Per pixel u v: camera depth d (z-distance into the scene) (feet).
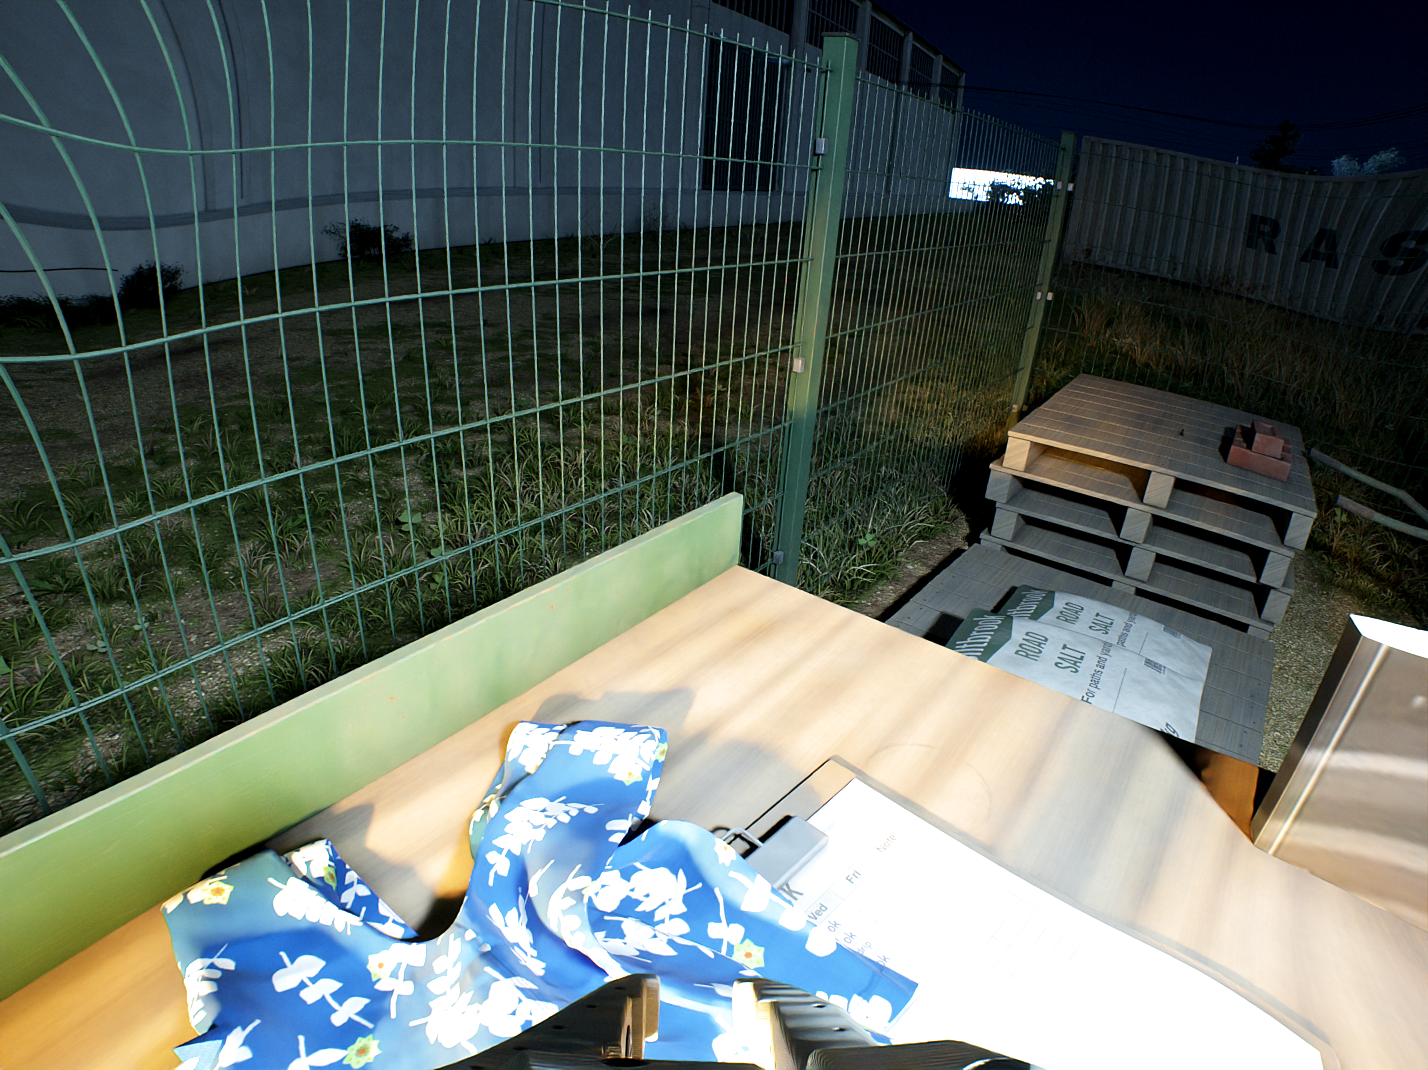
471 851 1.464
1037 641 5.622
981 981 1.261
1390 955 1.338
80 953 1.173
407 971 1.149
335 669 3.613
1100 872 1.512
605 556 2.065
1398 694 1.278
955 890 1.451
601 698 1.933
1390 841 1.365
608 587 2.081
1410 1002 1.275
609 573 2.066
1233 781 1.761
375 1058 0.979
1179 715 5.039
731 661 2.115
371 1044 1.002
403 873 1.406
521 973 1.095
